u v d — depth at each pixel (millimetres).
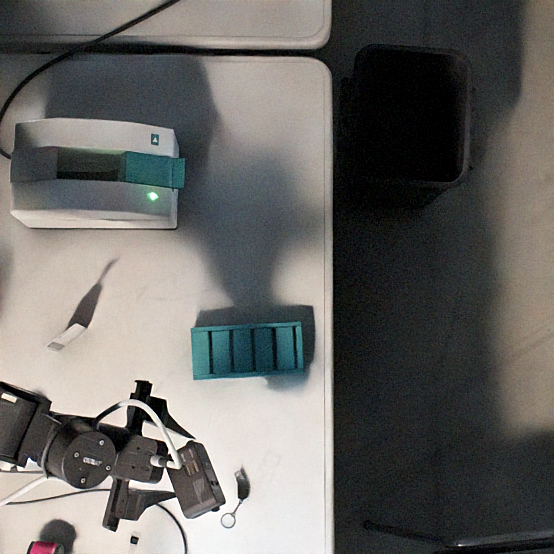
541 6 2331
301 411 1420
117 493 1145
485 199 2240
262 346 1403
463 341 2177
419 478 2120
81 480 1025
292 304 1450
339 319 2186
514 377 2162
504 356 2171
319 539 1386
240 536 1387
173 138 1393
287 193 1483
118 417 1418
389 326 2183
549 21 2324
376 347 2174
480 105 2283
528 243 2220
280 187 1485
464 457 2128
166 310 1448
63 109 1508
